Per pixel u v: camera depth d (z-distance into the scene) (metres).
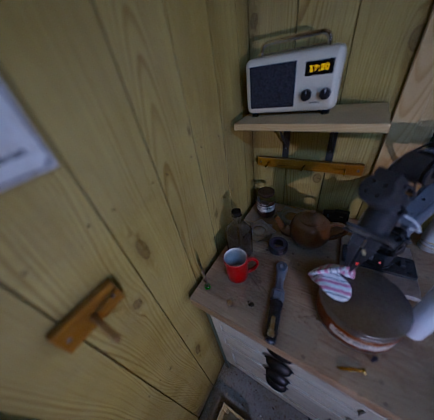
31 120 0.252
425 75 0.488
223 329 0.824
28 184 0.263
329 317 0.490
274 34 0.603
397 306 0.459
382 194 0.377
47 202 0.285
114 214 0.379
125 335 0.474
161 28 0.375
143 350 0.543
